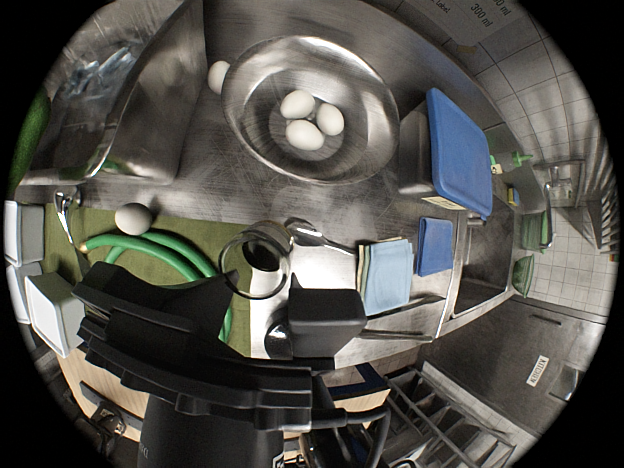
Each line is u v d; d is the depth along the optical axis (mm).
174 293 67
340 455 56
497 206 554
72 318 106
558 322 364
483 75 158
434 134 193
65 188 103
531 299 598
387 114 202
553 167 228
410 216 304
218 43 167
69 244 131
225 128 210
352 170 221
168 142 146
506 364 615
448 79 186
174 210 196
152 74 78
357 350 285
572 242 369
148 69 71
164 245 192
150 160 121
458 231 359
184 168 197
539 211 611
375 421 959
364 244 264
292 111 200
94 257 152
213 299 104
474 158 224
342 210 263
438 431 588
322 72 208
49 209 107
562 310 359
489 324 867
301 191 245
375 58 193
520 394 396
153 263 187
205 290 94
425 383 1246
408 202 302
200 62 147
